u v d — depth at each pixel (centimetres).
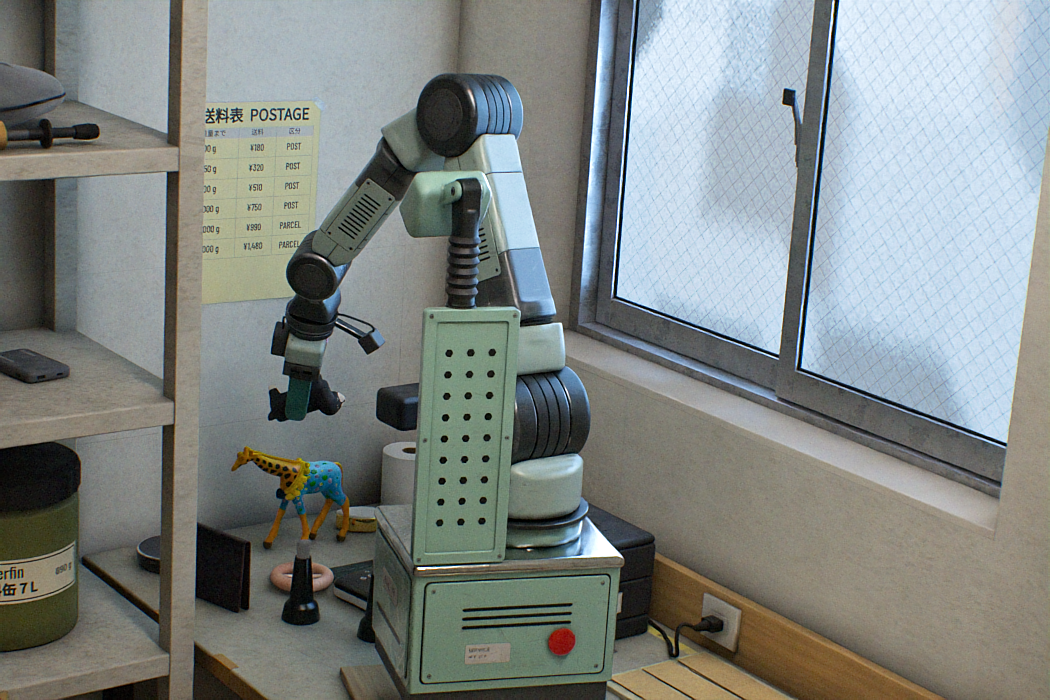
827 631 261.6
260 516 314.7
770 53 278.5
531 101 300.8
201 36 242.2
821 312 272.5
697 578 277.4
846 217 266.8
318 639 271.9
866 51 260.8
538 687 240.9
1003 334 247.4
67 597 264.0
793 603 266.3
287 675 260.3
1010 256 245.3
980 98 246.4
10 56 272.0
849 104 264.2
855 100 263.2
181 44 241.1
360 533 311.5
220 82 291.7
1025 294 244.0
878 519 252.0
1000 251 246.4
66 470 260.2
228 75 292.2
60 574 261.5
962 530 241.0
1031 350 229.6
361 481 324.6
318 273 259.6
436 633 234.4
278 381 310.4
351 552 303.6
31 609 259.1
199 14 241.3
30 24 272.6
